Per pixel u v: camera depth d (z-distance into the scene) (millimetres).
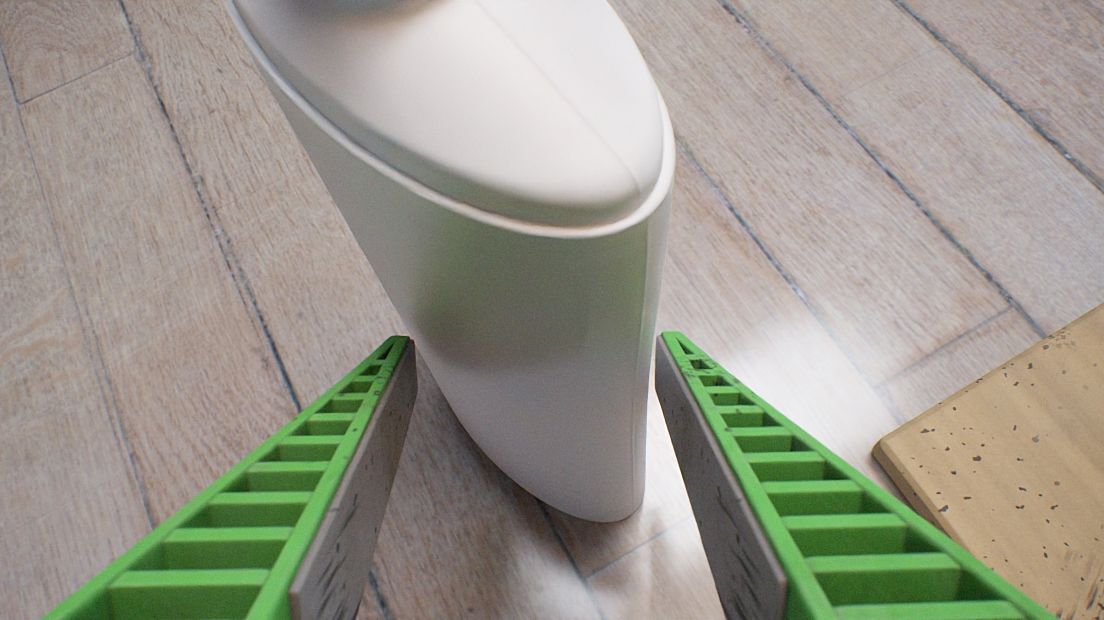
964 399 227
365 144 98
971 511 214
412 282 131
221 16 334
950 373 242
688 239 270
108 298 278
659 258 106
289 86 105
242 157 300
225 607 84
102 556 239
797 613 81
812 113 288
